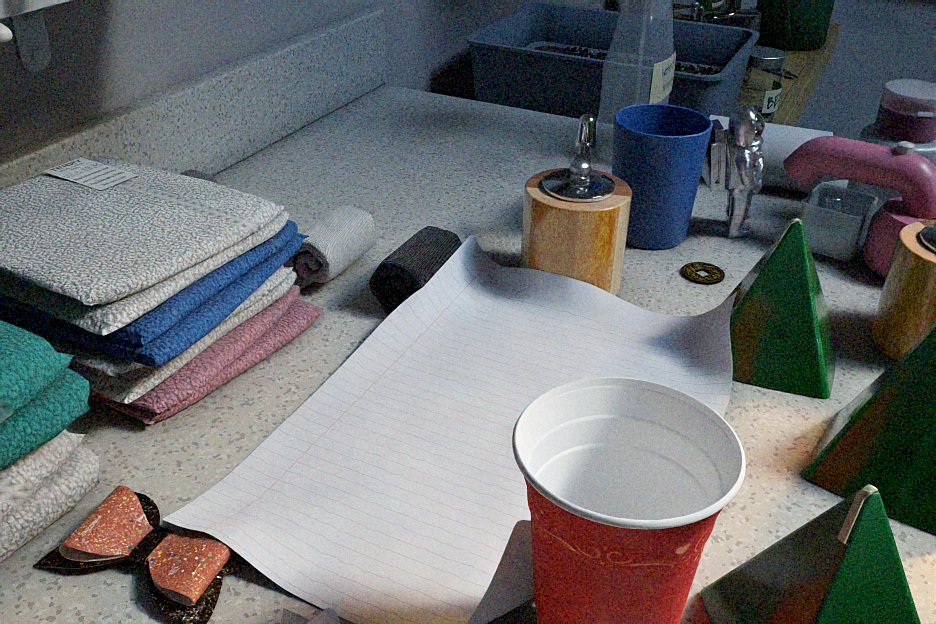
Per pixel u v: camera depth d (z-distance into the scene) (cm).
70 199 53.5
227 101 77.4
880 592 33.7
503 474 46.9
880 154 63.4
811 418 51.4
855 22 187.3
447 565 41.6
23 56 61.1
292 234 56.4
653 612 32.3
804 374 53.0
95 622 38.6
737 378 54.2
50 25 62.8
